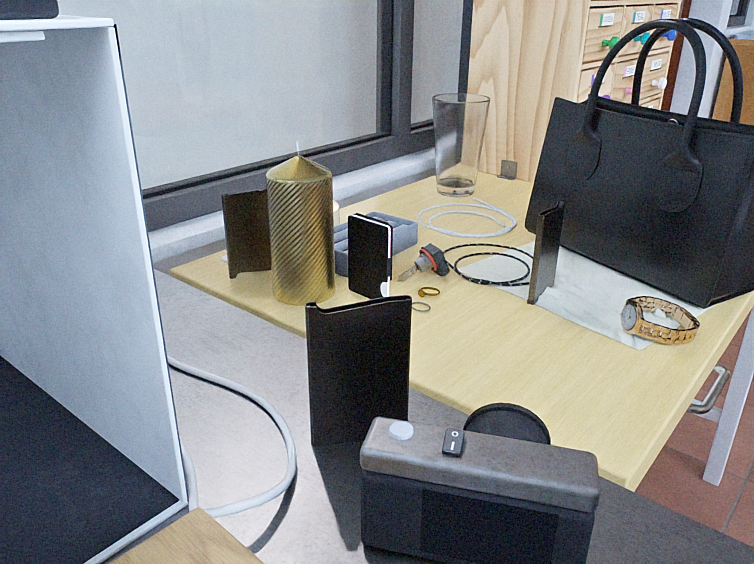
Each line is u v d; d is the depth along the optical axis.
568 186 0.776
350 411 0.391
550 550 0.294
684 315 0.617
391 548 0.320
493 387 0.528
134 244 0.289
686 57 2.810
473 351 0.579
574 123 0.762
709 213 0.628
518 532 0.294
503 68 1.049
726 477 1.519
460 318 0.637
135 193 0.275
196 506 0.343
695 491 1.476
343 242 0.753
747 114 2.878
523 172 1.086
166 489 0.357
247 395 0.442
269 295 0.681
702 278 0.641
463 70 1.239
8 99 0.326
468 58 1.224
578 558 0.292
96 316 0.343
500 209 0.939
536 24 0.990
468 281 0.717
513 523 0.293
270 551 0.324
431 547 0.312
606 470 0.440
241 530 0.336
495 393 0.520
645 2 1.111
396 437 0.306
